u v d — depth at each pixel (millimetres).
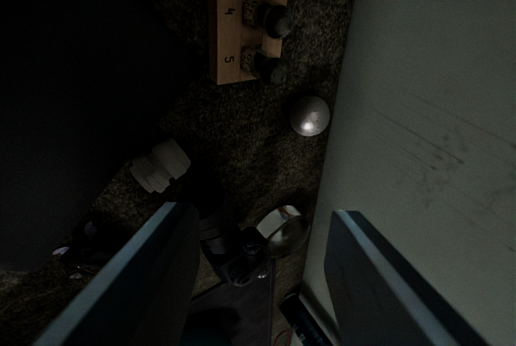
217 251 310
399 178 329
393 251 60
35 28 118
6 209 154
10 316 296
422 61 259
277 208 439
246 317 619
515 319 274
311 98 307
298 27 275
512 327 280
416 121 286
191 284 75
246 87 284
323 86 339
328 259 85
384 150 333
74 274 308
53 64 128
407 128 297
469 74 232
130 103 156
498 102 222
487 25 210
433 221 312
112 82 145
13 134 136
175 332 60
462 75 236
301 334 632
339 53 322
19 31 116
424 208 315
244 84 281
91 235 288
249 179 367
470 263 293
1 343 310
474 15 215
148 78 153
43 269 284
